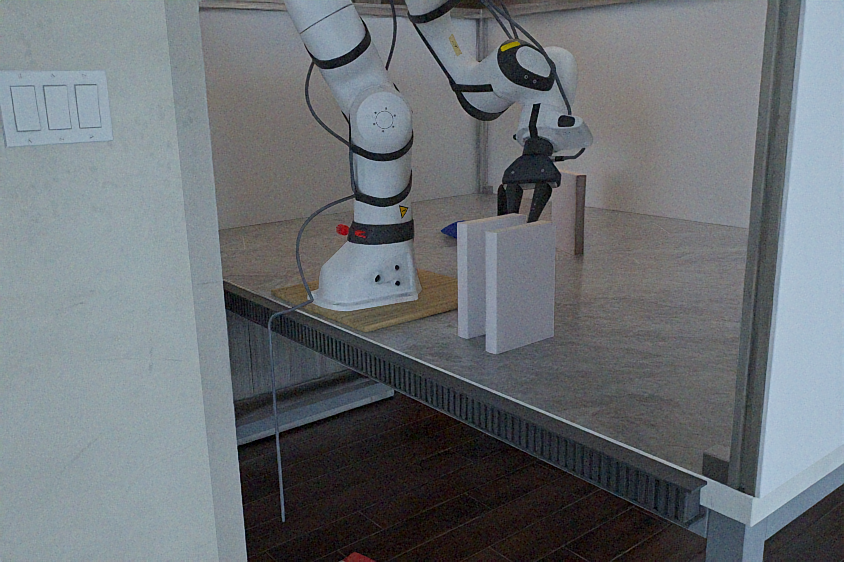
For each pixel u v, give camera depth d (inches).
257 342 106.24
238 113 88.30
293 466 101.46
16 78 46.21
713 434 35.75
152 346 54.65
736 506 31.08
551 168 51.50
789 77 26.57
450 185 110.10
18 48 46.19
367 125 52.11
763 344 28.99
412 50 101.82
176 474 57.57
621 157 94.02
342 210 99.46
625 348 47.30
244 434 93.92
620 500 91.48
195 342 56.62
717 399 39.58
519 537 84.59
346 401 102.75
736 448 30.63
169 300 54.82
